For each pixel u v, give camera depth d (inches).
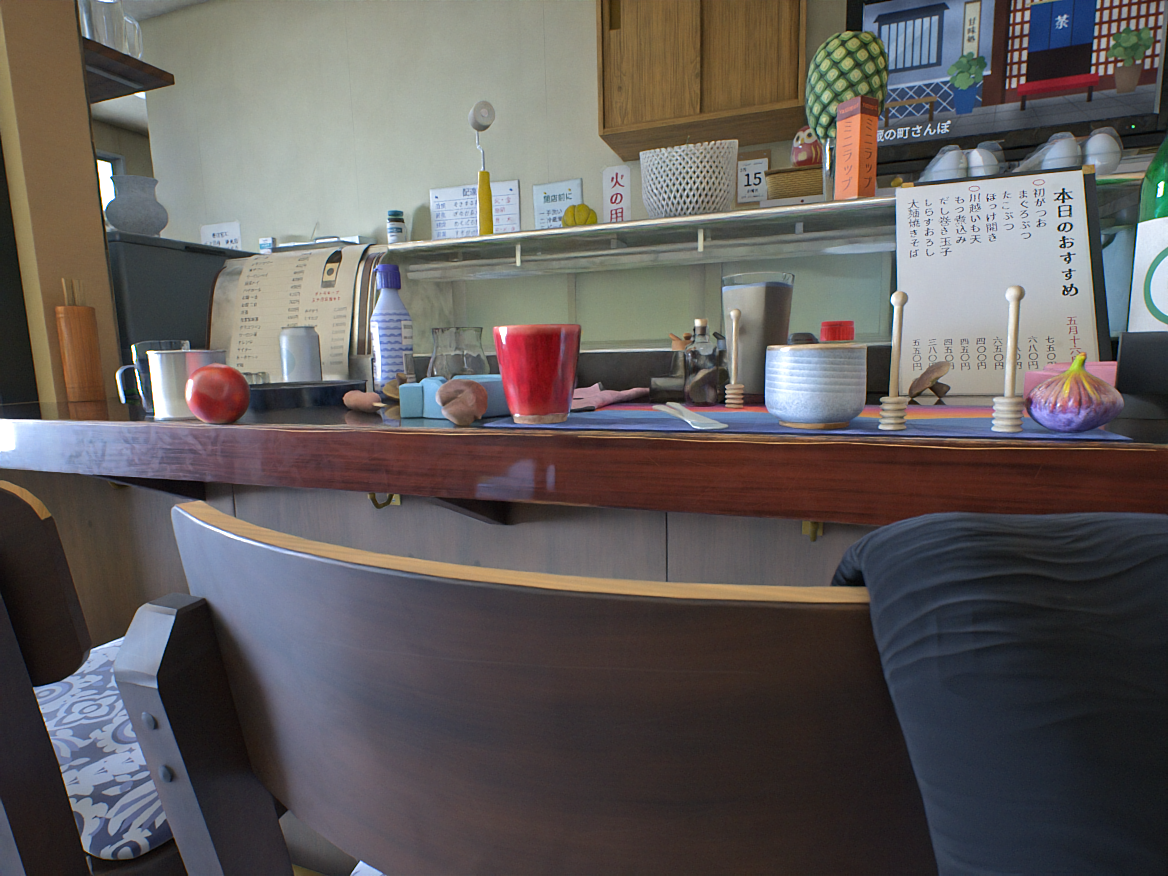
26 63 42.89
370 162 107.62
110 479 34.76
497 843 8.74
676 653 7.12
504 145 98.95
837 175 40.16
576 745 7.81
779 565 28.54
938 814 5.63
